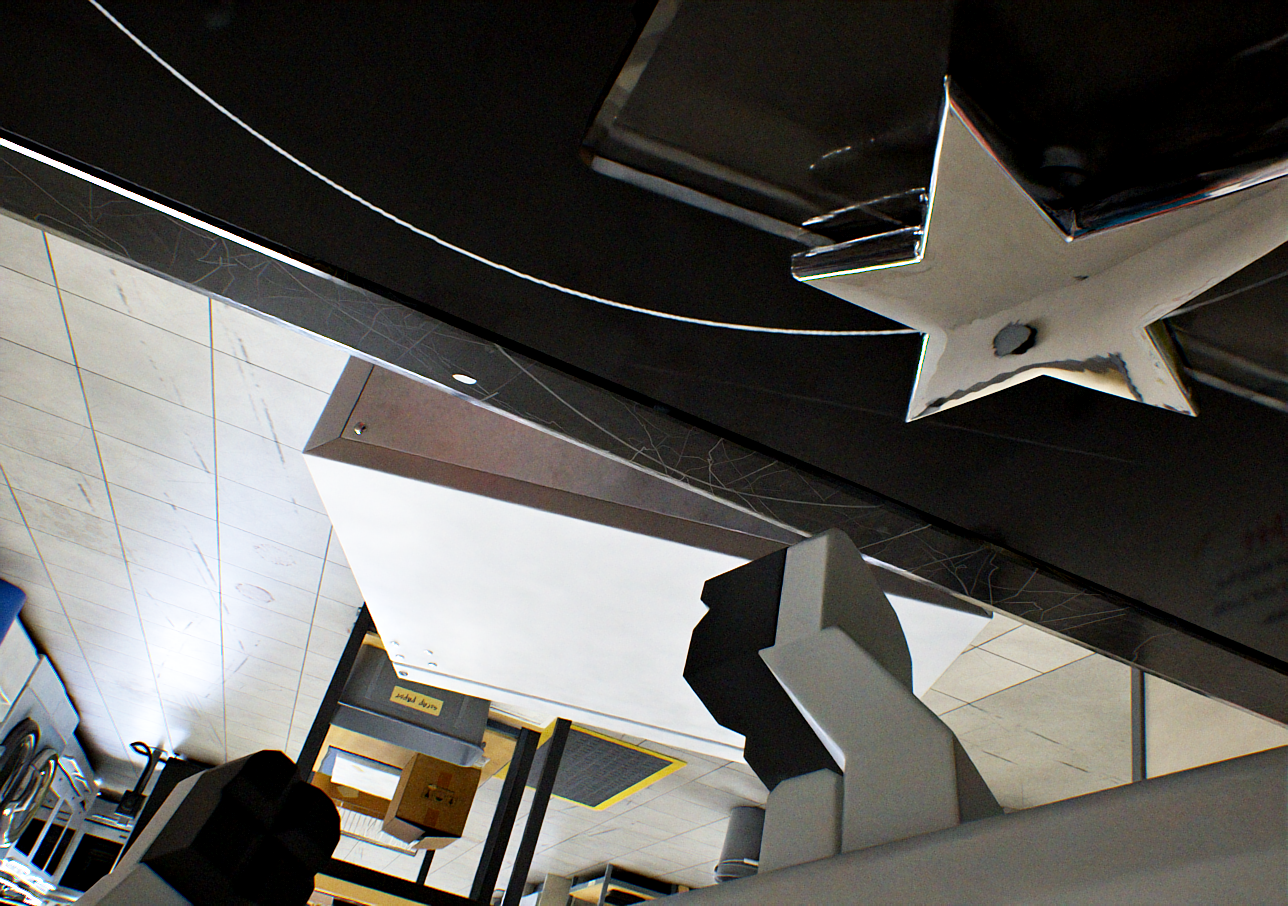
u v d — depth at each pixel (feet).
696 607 2.523
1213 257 0.392
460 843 22.386
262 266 0.675
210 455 8.921
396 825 13.277
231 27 0.521
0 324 7.825
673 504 2.316
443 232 0.615
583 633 2.834
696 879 19.878
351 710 10.624
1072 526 0.727
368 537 2.612
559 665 3.096
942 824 0.201
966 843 0.166
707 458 0.750
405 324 0.694
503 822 10.908
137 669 15.843
